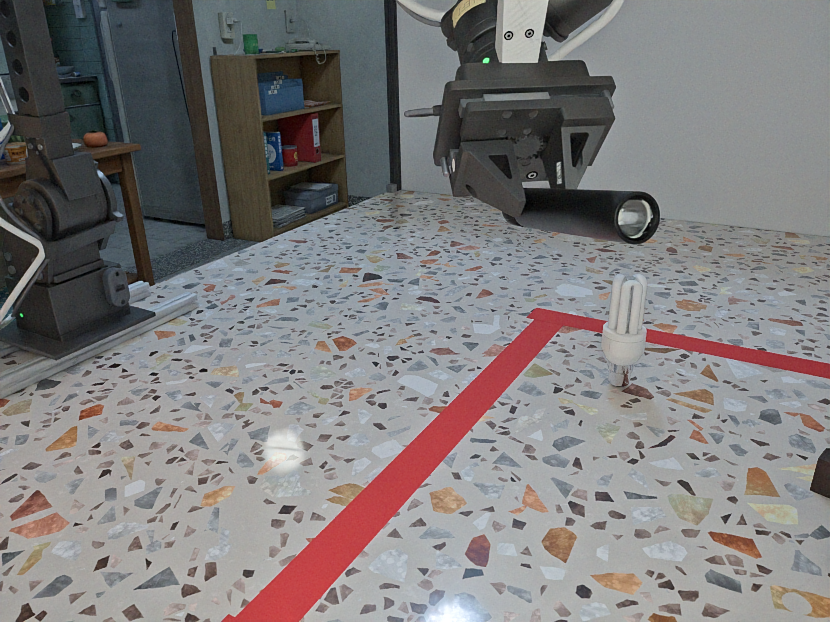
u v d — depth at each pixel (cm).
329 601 43.8
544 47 43.7
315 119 374.6
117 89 379.4
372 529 50.1
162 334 83.3
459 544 48.4
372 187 407.0
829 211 113.7
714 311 86.4
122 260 337.4
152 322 84.8
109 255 345.6
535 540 48.6
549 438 60.6
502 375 71.7
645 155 125.5
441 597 44.0
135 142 388.0
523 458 57.9
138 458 59.0
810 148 111.9
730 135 117.2
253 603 43.8
